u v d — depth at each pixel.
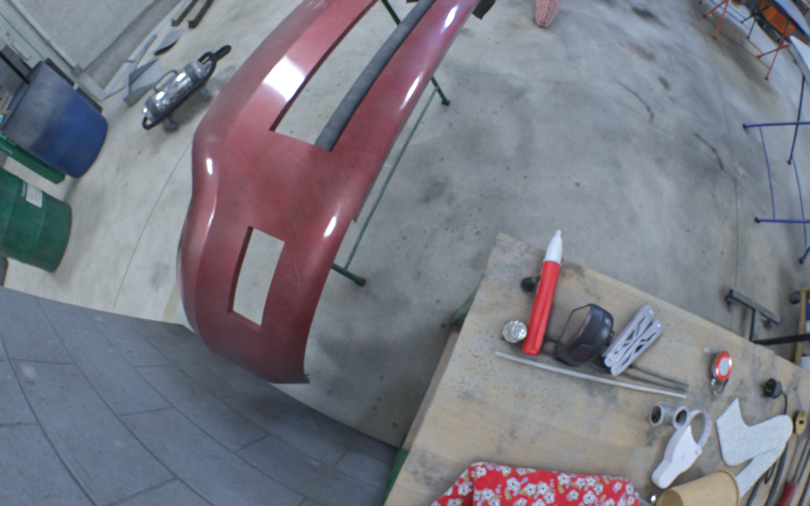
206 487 0.407
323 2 0.703
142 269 1.346
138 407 0.493
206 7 1.968
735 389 0.319
